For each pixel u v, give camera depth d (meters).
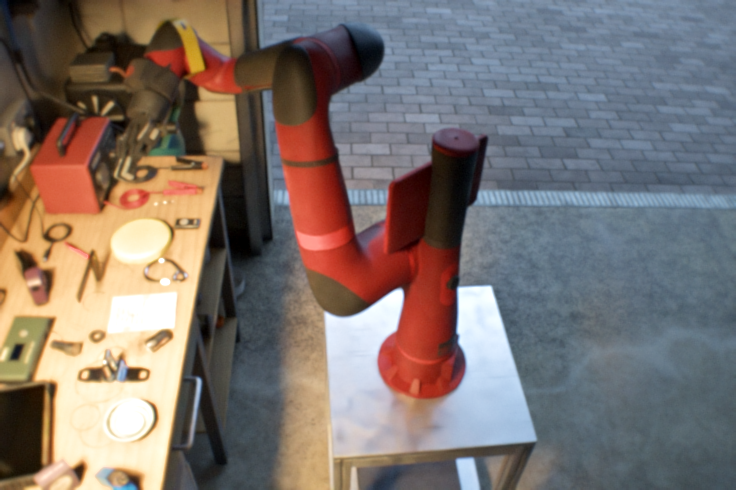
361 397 1.419
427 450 1.331
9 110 1.574
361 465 1.346
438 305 1.299
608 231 2.979
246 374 2.267
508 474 1.452
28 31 1.694
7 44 1.575
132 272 1.493
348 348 1.517
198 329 1.585
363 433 1.352
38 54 1.767
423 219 1.184
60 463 1.049
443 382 1.437
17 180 1.534
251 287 2.578
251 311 2.485
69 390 1.240
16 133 1.552
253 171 2.426
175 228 1.608
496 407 1.419
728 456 2.115
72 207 1.600
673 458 2.105
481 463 2.066
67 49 1.981
